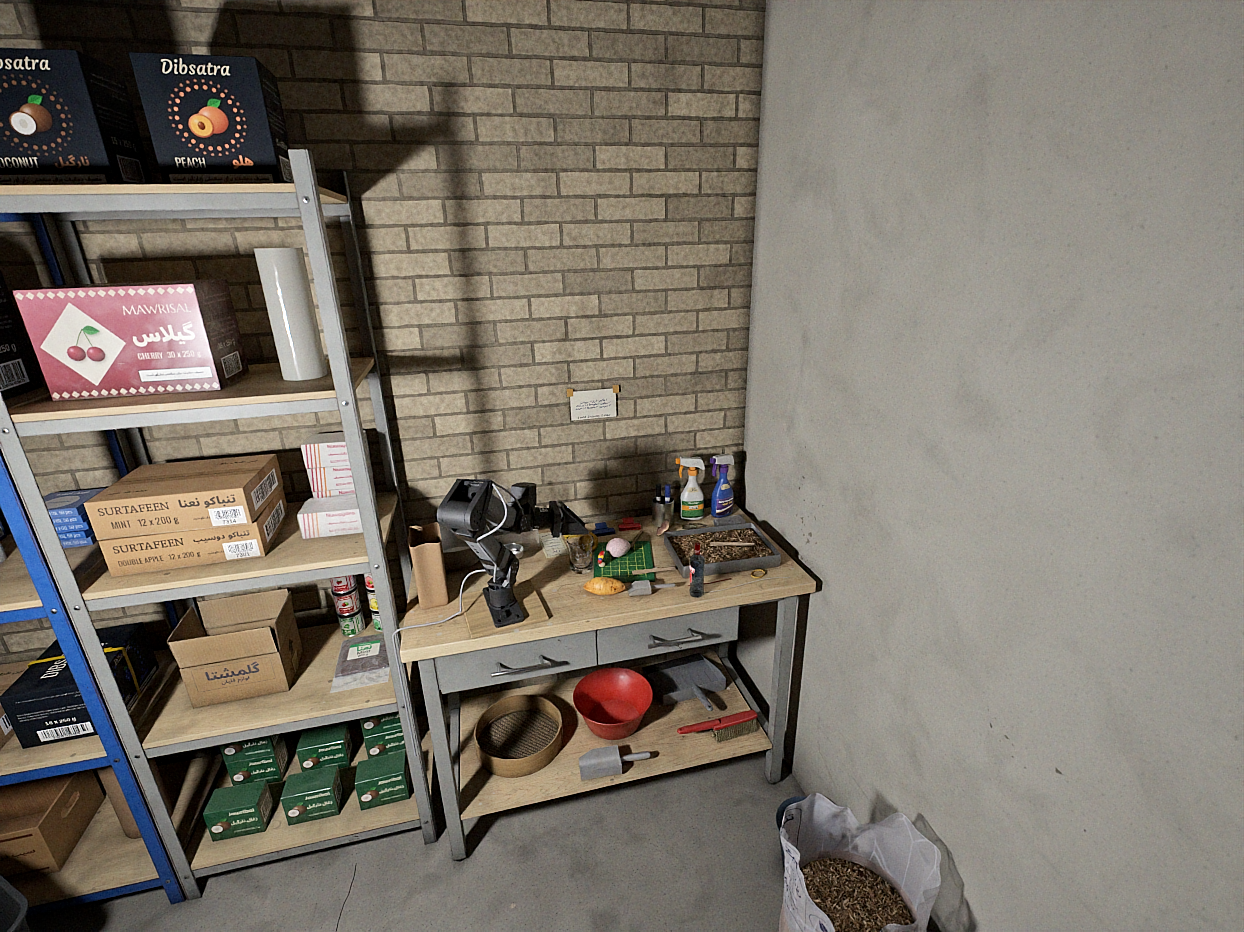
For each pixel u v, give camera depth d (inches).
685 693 83.20
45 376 50.68
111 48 54.42
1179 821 33.39
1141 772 35.14
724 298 76.33
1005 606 43.36
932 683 51.75
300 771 76.88
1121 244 33.09
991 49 39.60
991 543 43.97
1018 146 38.46
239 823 67.95
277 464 64.98
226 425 67.30
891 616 56.23
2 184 46.15
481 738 78.18
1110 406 34.61
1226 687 30.50
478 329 70.36
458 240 66.65
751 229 74.17
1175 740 33.14
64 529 60.96
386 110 60.99
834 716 68.20
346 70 59.10
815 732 72.94
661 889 66.51
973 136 41.69
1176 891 33.95
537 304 71.02
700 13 64.86
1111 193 33.31
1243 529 29.09
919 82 45.91
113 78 48.72
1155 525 32.94
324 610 77.50
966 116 42.08
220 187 45.72
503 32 61.16
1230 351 28.84
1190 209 29.79
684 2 64.15
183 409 50.22
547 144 65.57
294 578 57.36
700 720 80.14
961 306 44.30
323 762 76.16
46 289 48.66
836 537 63.84
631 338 75.16
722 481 80.76
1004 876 46.20
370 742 76.76
